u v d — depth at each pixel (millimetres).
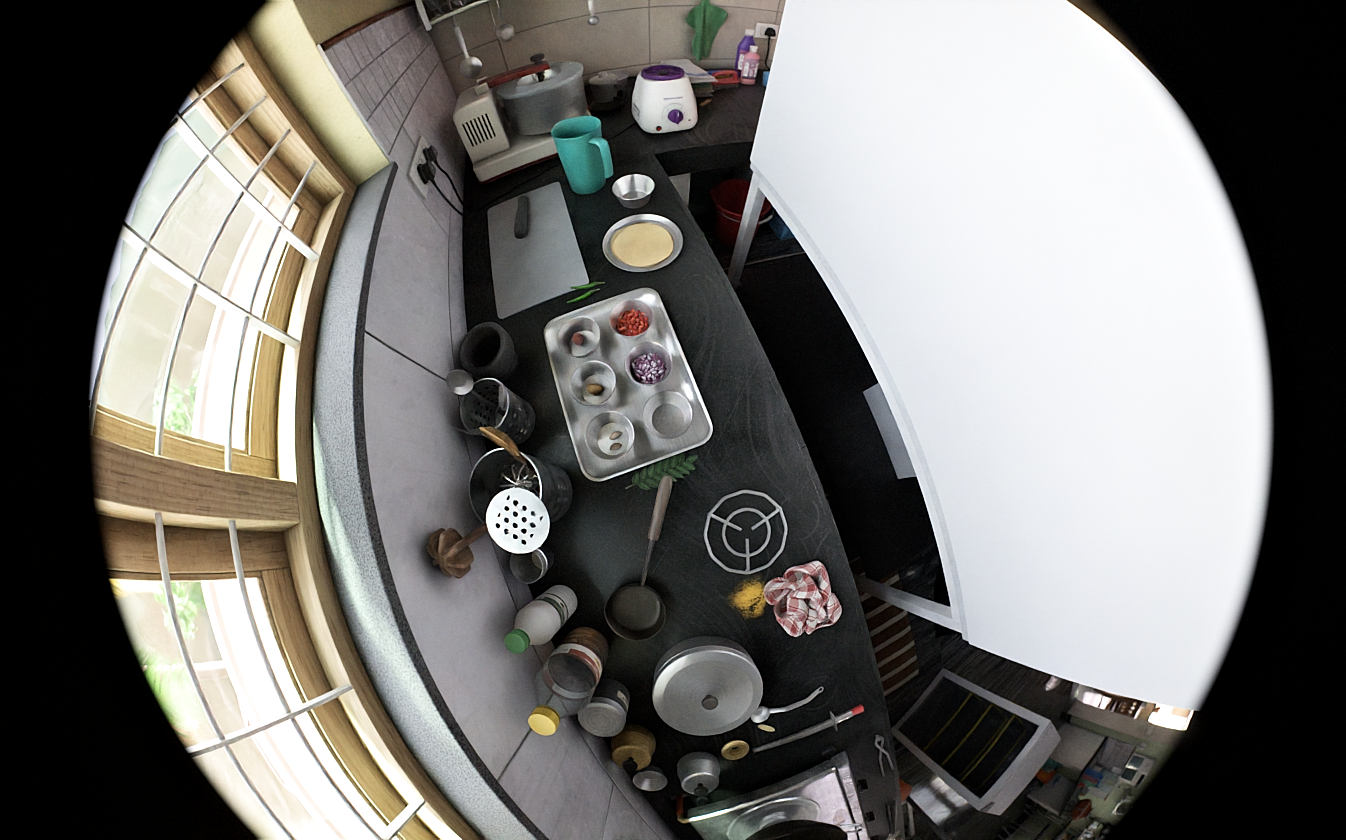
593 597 574
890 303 584
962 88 192
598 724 432
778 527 613
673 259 712
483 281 708
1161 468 106
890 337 624
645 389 658
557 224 744
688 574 591
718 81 916
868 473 1232
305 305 269
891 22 190
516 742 287
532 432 636
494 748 245
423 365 461
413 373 426
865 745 497
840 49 312
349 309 299
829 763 434
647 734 481
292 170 198
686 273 721
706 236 1517
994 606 453
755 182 864
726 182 1419
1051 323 260
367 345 319
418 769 175
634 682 539
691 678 482
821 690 537
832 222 637
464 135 598
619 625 554
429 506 378
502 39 477
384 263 371
